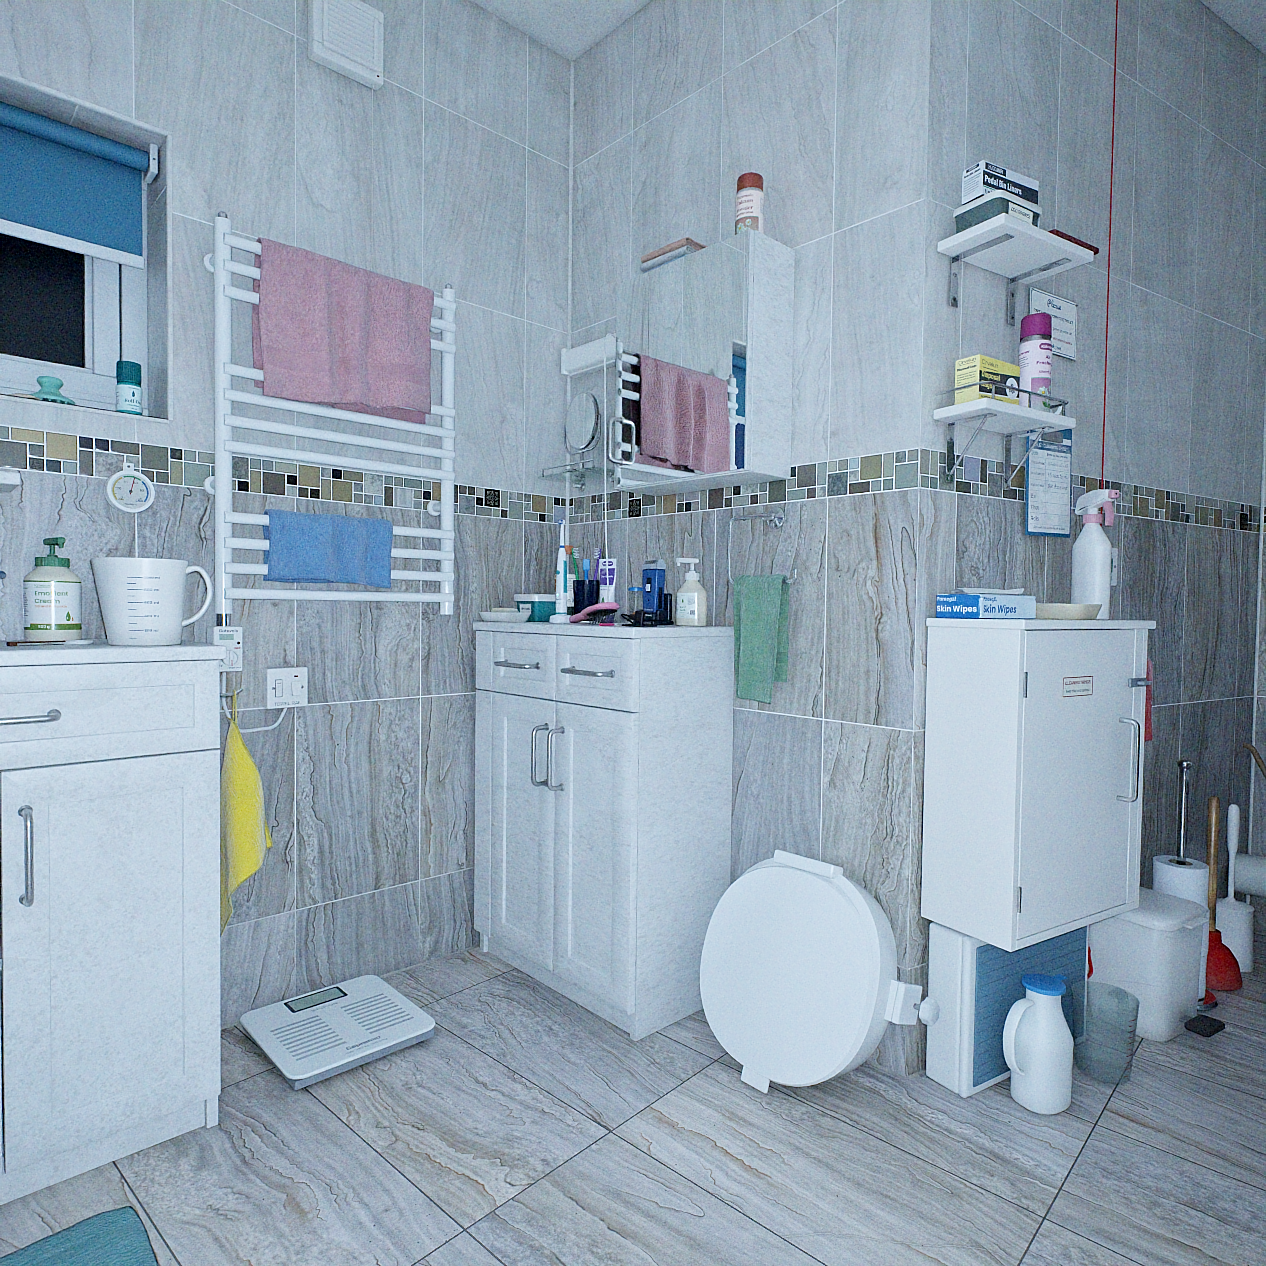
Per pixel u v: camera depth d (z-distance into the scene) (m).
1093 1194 1.243
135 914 1.276
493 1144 1.341
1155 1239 1.155
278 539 1.644
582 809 1.760
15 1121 1.174
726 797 1.836
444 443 1.923
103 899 1.246
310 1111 1.421
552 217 2.209
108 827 1.247
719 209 1.856
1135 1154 1.337
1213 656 2.137
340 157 1.807
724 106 1.842
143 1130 1.316
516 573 2.165
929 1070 1.542
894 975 1.486
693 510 1.926
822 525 1.664
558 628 1.793
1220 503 2.128
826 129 1.646
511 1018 1.751
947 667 1.491
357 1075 1.532
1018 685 1.372
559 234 2.227
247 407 1.690
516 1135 1.364
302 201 1.754
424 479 1.973
